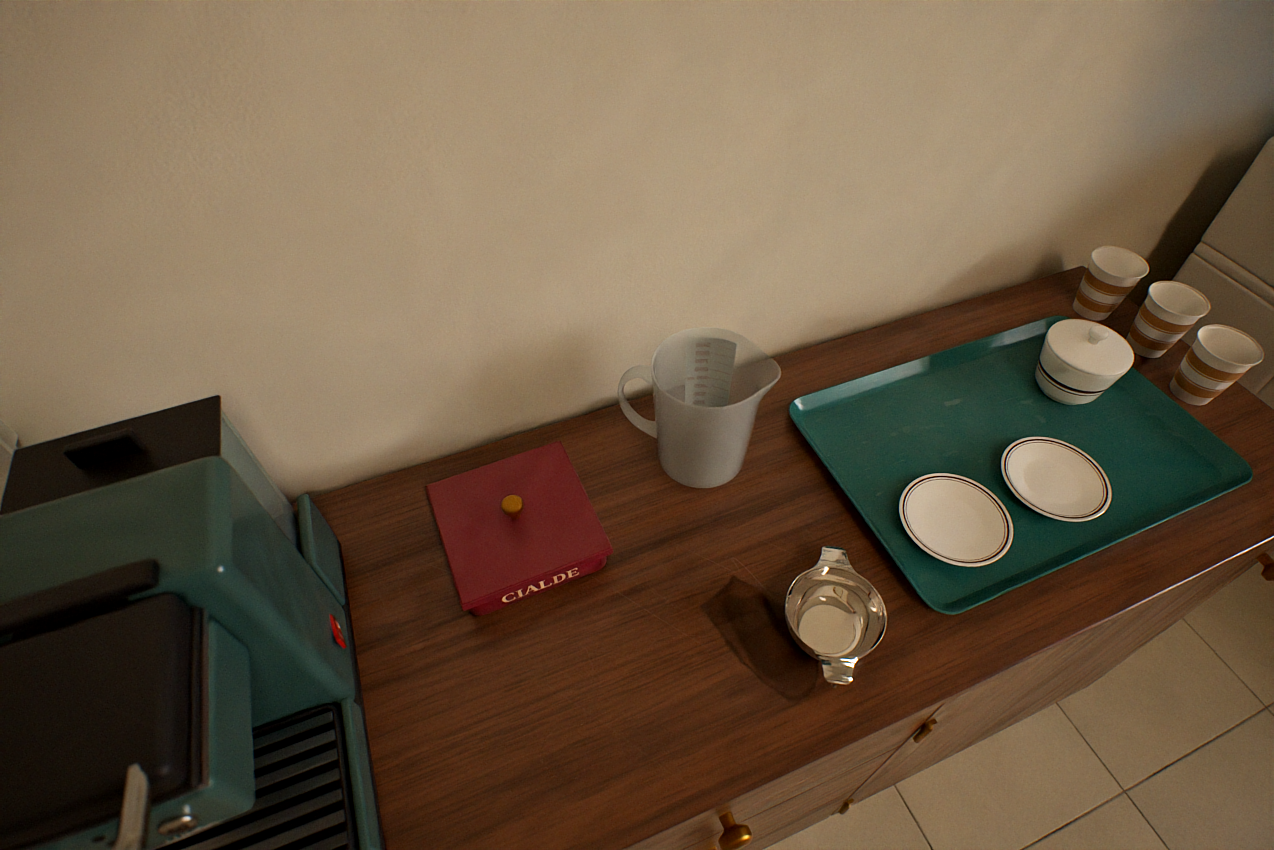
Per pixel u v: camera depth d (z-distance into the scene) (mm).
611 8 520
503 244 634
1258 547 701
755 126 645
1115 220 990
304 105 487
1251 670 1405
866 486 740
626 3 521
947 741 952
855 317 920
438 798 548
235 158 495
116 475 462
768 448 780
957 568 674
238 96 467
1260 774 1273
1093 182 905
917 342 893
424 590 669
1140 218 1012
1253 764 1285
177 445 479
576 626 643
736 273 776
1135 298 1191
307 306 603
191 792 344
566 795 549
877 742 687
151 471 464
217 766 357
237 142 488
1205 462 756
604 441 789
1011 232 916
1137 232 1037
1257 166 892
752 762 564
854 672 612
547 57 528
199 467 437
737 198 699
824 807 957
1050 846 1206
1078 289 922
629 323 769
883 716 587
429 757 568
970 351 863
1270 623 1472
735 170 673
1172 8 733
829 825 1234
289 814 490
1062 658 782
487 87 528
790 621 634
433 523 719
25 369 544
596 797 548
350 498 740
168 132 466
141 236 508
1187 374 801
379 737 579
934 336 900
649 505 731
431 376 715
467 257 630
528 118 558
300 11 446
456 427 783
